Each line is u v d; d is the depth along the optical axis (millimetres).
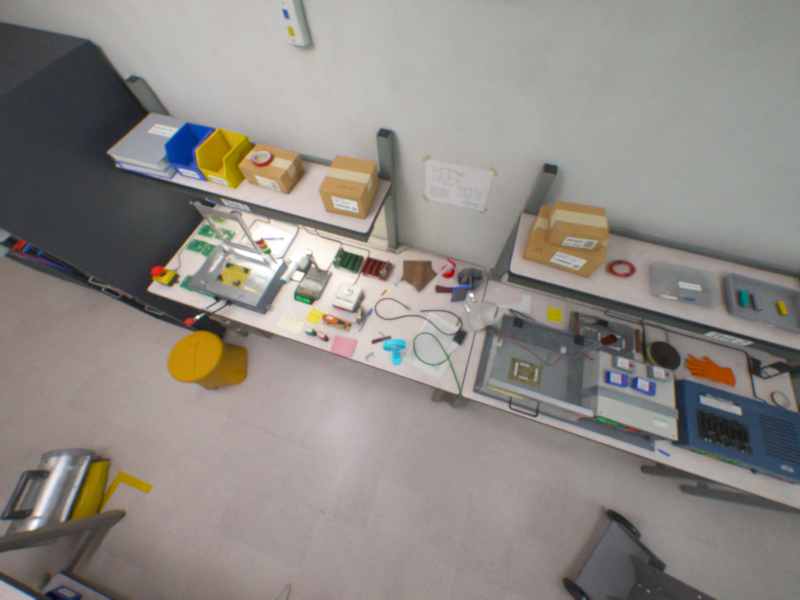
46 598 1092
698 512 1924
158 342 2440
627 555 1730
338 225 1182
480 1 746
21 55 1133
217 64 1134
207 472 2028
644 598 1567
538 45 784
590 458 2062
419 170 1268
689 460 1269
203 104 1330
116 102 1324
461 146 1108
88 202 1328
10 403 2230
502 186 1205
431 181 1298
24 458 2068
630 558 1724
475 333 1526
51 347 2422
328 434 2132
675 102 797
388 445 2100
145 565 1811
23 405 2224
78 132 1232
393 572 1794
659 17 674
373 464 2048
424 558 1823
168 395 2253
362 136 1209
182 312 1960
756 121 778
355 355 1475
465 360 1463
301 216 1205
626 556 1728
